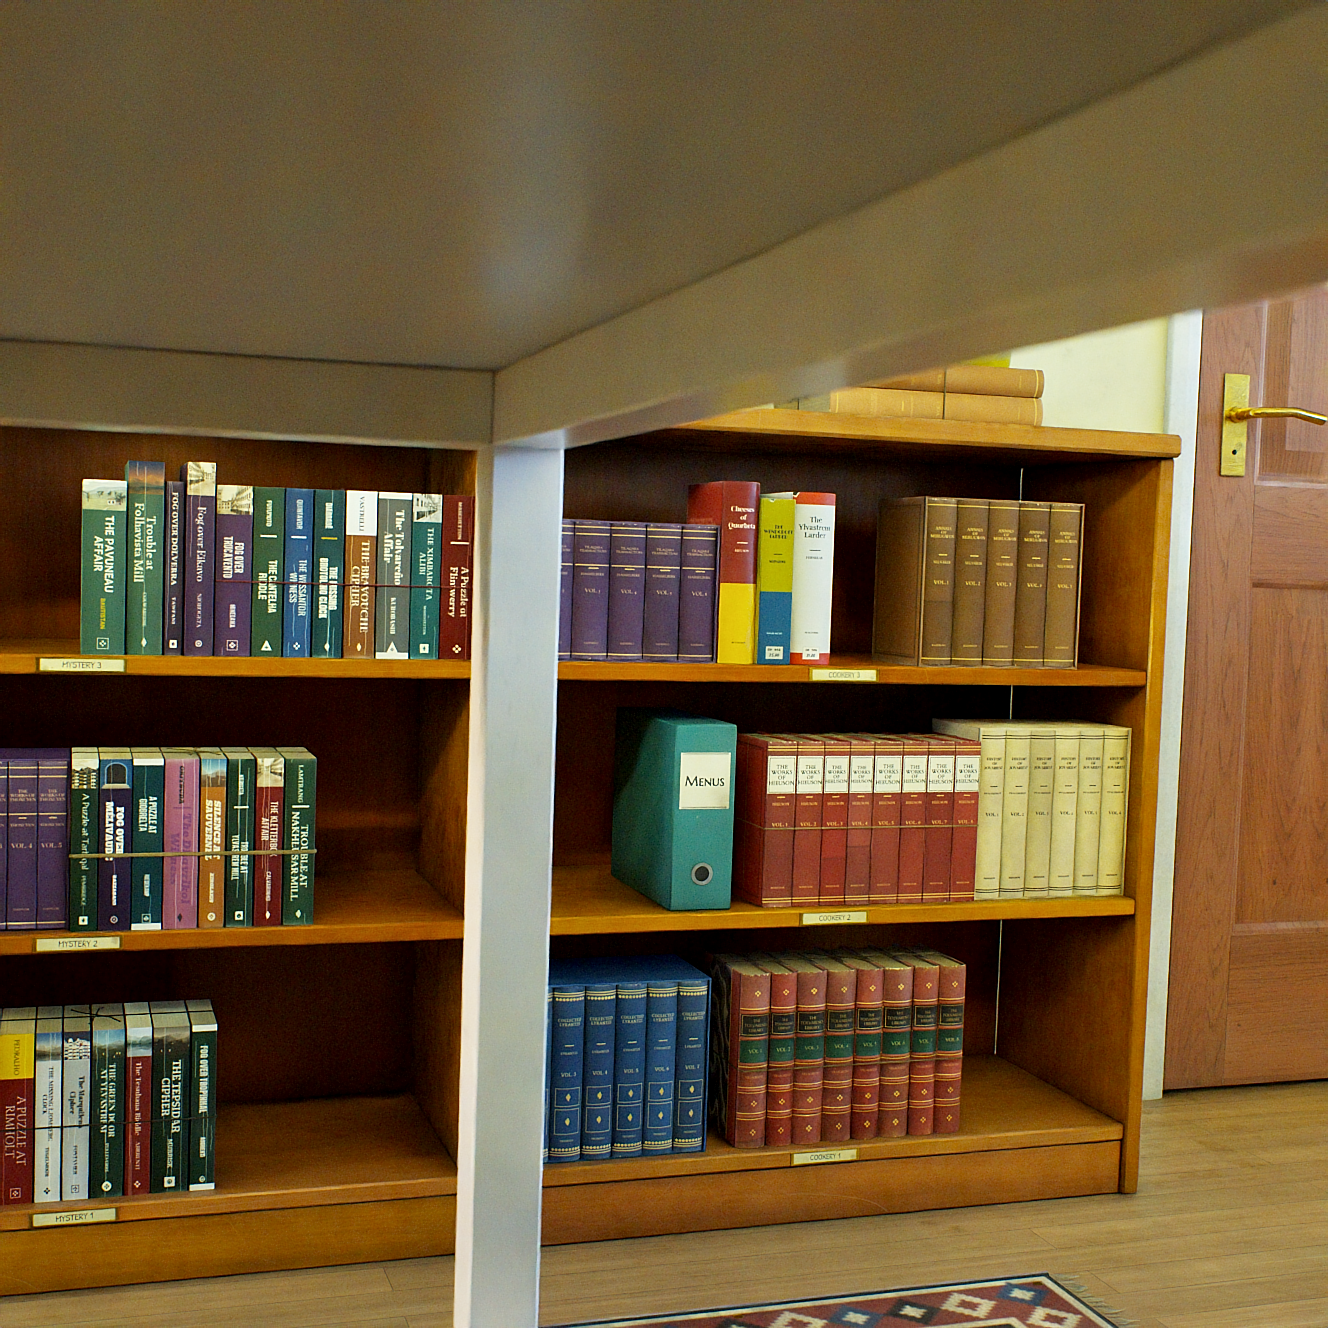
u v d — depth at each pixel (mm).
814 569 2054
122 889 1827
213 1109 1884
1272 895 2704
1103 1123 2220
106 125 515
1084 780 2196
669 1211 2037
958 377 2139
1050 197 472
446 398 1141
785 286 656
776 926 2052
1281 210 379
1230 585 2638
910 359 612
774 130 495
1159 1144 2428
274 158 551
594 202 602
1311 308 2654
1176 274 426
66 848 1817
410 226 657
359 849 2223
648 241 671
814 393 741
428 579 1915
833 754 2081
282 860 1894
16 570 2073
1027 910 2154
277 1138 2059
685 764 2018
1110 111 444
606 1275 1918
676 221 630
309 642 1880
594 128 500
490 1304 1191
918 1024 2140
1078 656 2334
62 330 1009
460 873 1994
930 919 2113
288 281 799
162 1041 1862
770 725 2387
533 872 1180
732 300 711
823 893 2089
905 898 2123
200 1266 1872
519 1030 1184
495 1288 1192
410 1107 2191
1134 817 2207
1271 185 382
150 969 2152
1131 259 434
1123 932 2227
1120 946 2233
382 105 482
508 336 969
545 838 1181
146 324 970
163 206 634
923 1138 2137
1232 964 2685
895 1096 2134
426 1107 2162
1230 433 2614
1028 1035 2443
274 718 2179
